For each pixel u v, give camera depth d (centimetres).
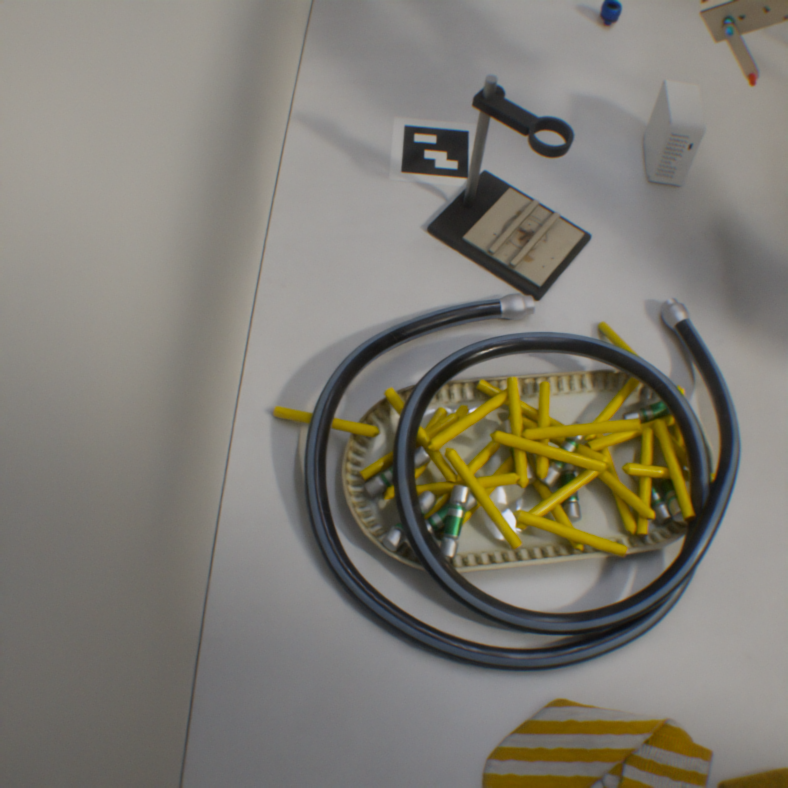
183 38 45.4
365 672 68.2
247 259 76.8
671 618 71.0
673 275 86.9
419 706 67.1
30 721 31.6
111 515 41.7
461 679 68.2
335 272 85.1
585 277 86.2
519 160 92.8
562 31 103.3
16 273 27.7
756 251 89.0
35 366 30.3
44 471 32.1
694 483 71.0
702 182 93.0
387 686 67.8
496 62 99.8
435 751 65.6
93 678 40.0
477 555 71.7
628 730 65.5
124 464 43.4
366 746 65.6
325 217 88.1
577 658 67.8
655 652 69.6
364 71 98.1
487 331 82.8
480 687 68.0
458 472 72.0
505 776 64.6
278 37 79.8
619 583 72.2
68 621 36.0
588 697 67.8
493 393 77.2
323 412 74.1
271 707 66.6
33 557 31.5
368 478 73.6
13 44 24.8
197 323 58.2
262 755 64.9
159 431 50.3
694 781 64.3
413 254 86.4
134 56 37.3
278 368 80.1
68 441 34.6
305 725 66.1
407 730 66.3
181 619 60.9
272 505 74.2
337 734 65.9
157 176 44.0
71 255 32.8
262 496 74.5
